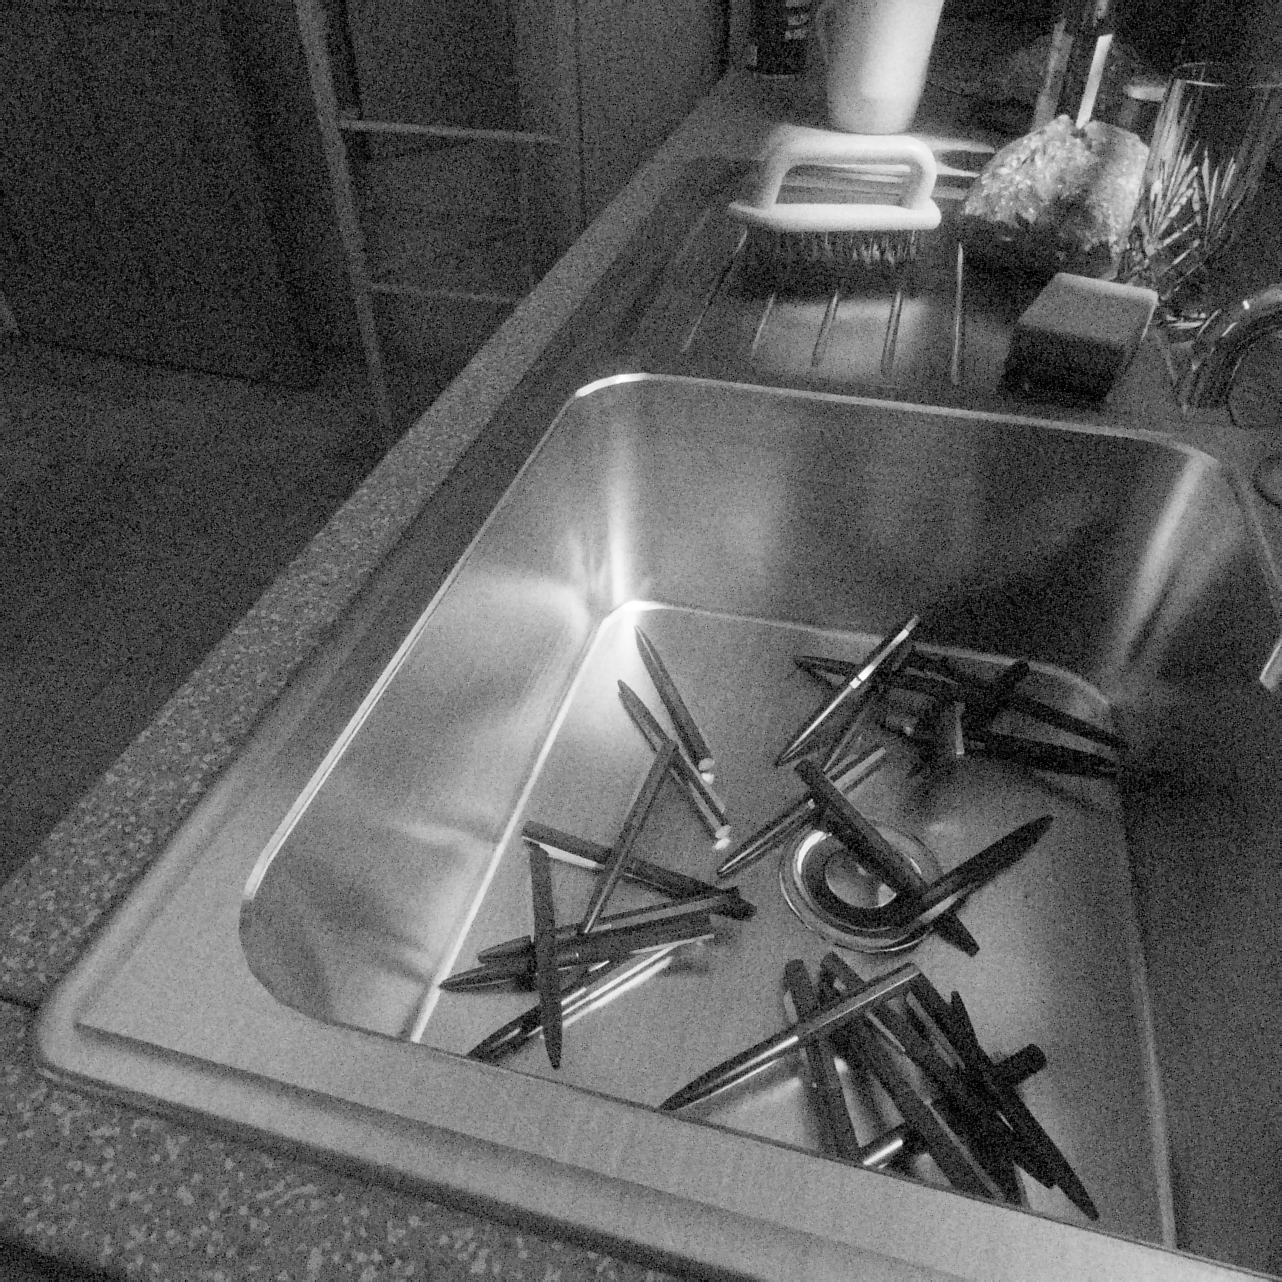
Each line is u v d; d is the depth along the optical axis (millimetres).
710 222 845
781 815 558
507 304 1922
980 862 525
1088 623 634
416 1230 255
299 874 362
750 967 497
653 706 637
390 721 416
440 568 464
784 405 605
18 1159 268
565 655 636
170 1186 263
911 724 613
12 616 1857
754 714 632
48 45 2155
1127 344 588
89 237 2462
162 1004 299
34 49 2185
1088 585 622
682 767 584
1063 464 582
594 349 642
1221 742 468
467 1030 472
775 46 1200
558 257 2414
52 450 2316
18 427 2399
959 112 1108
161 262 2437
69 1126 274
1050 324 605
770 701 641
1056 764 599
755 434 622
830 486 629
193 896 328
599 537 665
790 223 739
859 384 605
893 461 608
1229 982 411
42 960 313
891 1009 460
